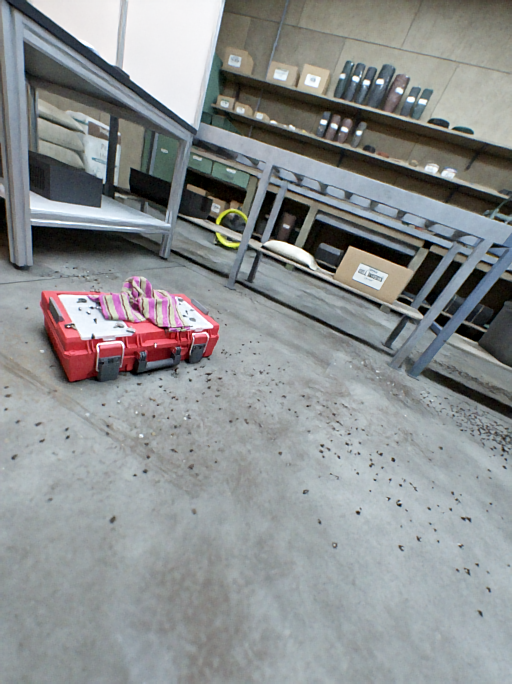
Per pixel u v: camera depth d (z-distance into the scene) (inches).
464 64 102.68
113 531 16.07
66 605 12.91
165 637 13.12
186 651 12.96
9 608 12.25
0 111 30.51
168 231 65.19
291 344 50.14
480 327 108.61
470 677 15.90
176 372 30.50
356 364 52.68
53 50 31.07
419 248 103.43
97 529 15.89
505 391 73.04
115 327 25.89
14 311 30.67
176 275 62.01
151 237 86.77
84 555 14.69
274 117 132.67
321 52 117.76
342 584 17.86
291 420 30.86
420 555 21.67
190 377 31.30
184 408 26.72
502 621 19.37
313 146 130.31
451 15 99.96
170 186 67.44
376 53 111.11
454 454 36.56
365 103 117.62
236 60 123.54
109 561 14.83
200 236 122.48
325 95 114.58
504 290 120.07
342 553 19.65
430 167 110.46
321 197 108.92
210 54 51.05
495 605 20.22
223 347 40.21
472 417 49.73
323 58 118.16
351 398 40.18
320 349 52.99
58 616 12.54
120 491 18.11
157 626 13.34
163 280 56.19
